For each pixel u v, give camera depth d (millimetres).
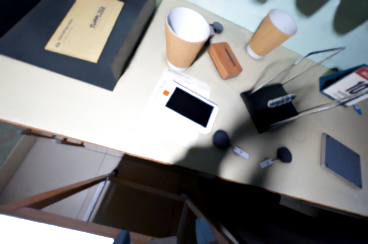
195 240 898
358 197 390
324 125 449
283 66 492
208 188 584
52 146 858
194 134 320
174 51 296
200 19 297
